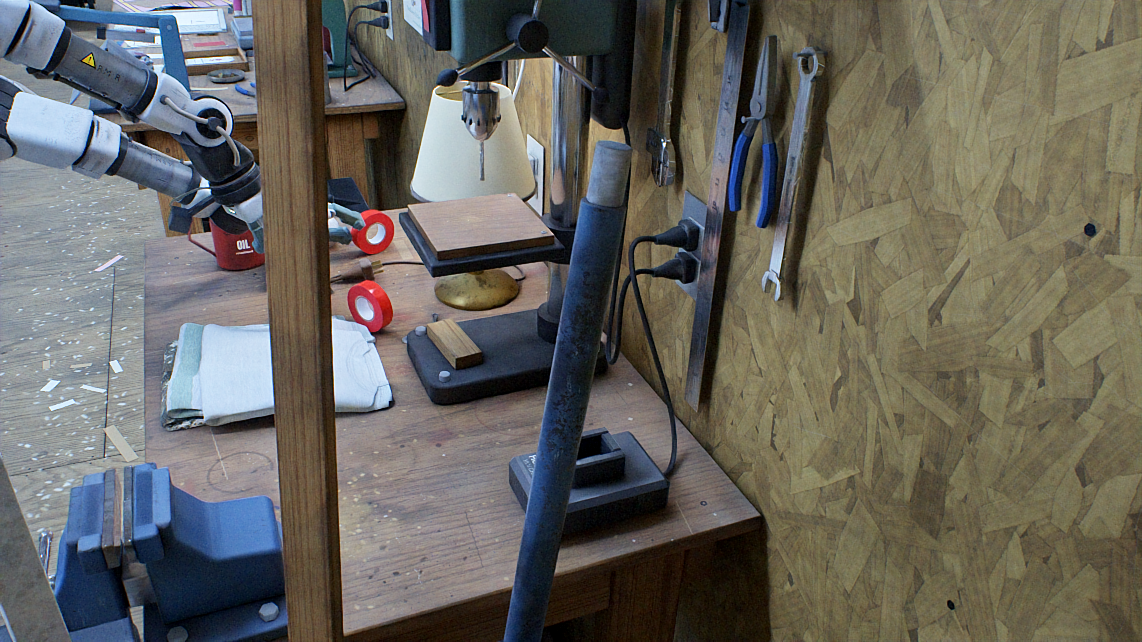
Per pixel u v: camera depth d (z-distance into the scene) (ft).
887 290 2.308
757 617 3.239
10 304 9.972
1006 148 1.887
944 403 2.185
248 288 4.334
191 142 3.405
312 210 1.868
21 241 11.385
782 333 2.788
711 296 3.065
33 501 7.209
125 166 3.610
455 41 2.982
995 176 1.926
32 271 10.681
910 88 2.114
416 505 3.036
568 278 1.551
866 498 2.533
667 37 3.024
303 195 1.862
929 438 2.254
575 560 2.841
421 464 3.226
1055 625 1.974
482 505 3.049
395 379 3.697
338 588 2.217
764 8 2.591
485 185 3.860
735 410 3.139
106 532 2.294
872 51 2.211
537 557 1.753
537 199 4.642
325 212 1.915
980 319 2.034
